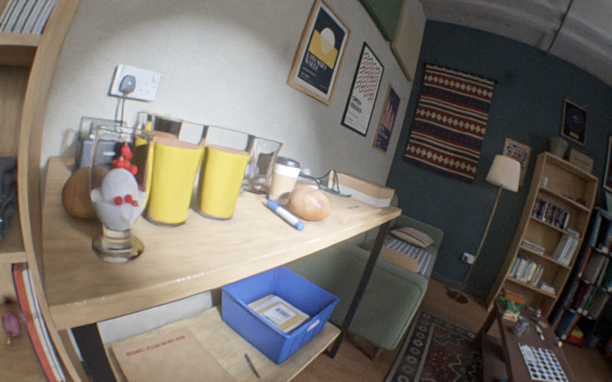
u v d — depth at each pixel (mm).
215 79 798
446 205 2672
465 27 2339
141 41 512
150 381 500
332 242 528
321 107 1410
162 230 305
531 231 2109
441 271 2704
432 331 1677
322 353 1273
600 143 1522
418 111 2761
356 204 825
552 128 1919
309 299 1229
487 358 1184
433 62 2627
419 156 2770
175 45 613
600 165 1550
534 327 1094
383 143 2482
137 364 532
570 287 1543
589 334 1279
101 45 411
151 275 210
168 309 921
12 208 203
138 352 578
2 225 153
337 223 599
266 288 1287
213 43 724
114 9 386
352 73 1560
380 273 1213
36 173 281
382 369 1220
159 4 494
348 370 1175
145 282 196
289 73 1090
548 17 1262
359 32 1449
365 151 2174
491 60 2237
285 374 836
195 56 691
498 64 2197
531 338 966
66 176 323
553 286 1857
